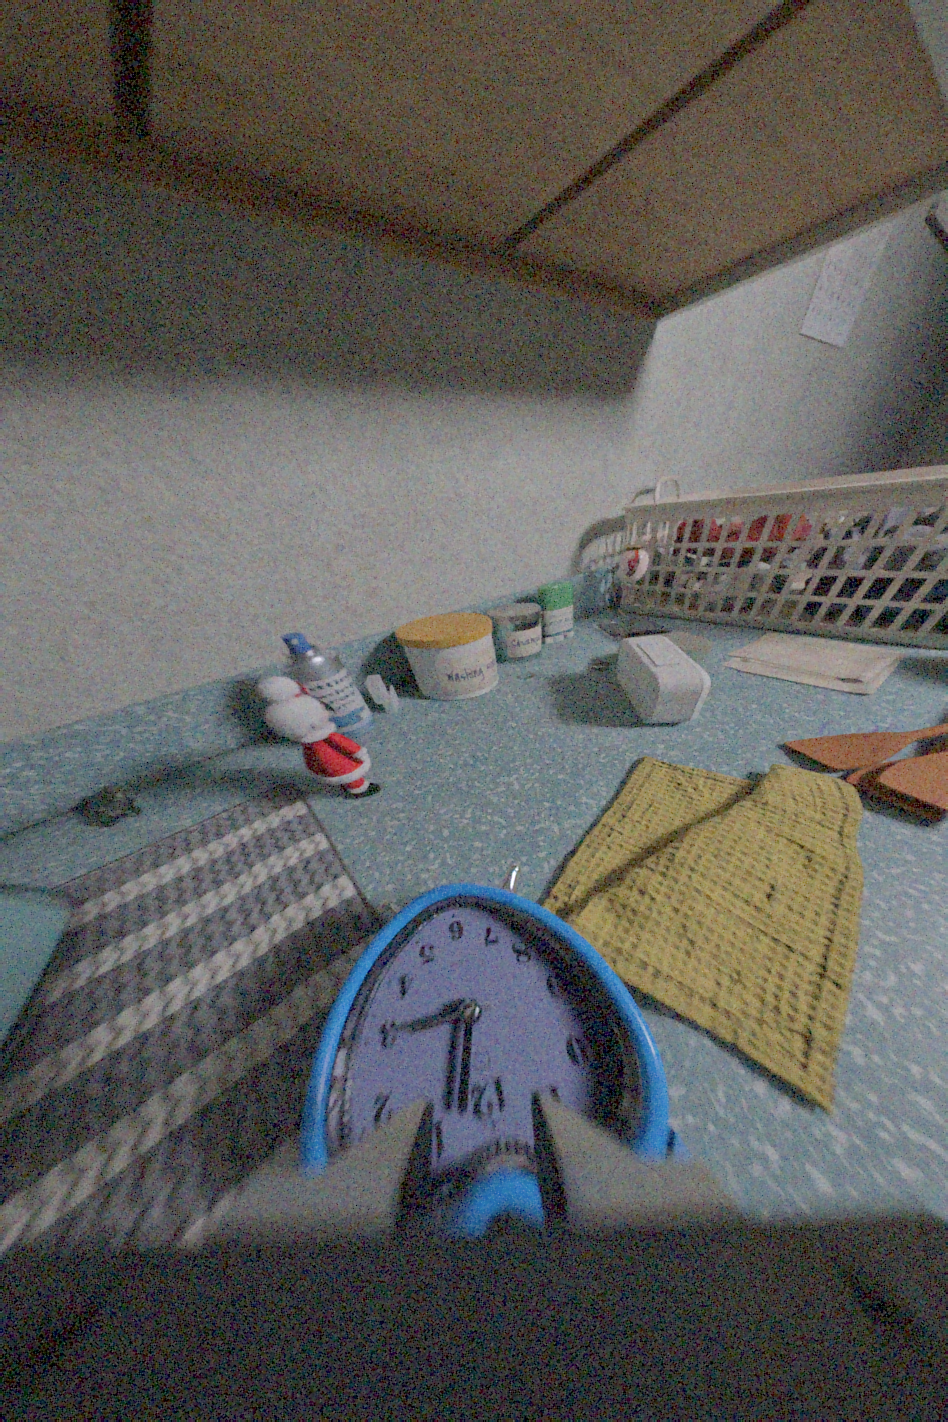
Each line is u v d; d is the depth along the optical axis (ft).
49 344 0.730
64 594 0.919
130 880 0.826
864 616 1.578
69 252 0.694
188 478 0.948
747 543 1.527
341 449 1.118
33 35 0.514
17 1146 0.467
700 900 0.595
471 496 1.466
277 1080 0.494
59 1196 0.426
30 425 0.764
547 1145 0.214
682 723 1.127
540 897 0.688
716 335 1.836
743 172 0.910
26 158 0.620
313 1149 0.346
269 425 0.991
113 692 1.082
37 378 0.741
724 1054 0.473
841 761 0.864
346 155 0.739
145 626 1.049
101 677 1.047
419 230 0.955
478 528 1.563
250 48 0.558
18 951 0.618
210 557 1.059
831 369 2.740
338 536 1.240
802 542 1.404
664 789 0.882
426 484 1.332
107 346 0.772
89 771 1.064
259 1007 0.573
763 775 0.896
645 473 2.047
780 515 1.609
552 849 0.778
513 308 1.209
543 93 0.673
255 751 1.275
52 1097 0.506
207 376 0.878
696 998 0.511
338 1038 0.421
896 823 0.738
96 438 0.825
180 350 0.834
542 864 0.749
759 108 0.754
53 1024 0.586
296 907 0.718
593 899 0.635
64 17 0.501
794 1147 0.402
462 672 1.331
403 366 1.106
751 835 0.691
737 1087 0.446
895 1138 0.399
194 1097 0.489
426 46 0.583
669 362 1.739
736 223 1.092
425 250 0.982
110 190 0.687
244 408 0.945
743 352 2.029
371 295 0.982
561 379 1.444
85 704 1.056
